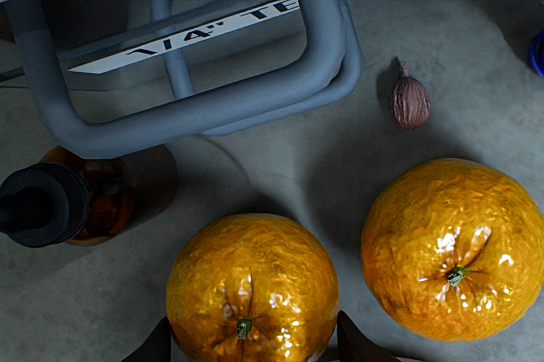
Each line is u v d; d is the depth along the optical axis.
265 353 0.265
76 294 0.333
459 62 0.296
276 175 0.312
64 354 0.337
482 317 0.254
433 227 0.247
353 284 0.312
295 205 0.312
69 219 0.222
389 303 0.265
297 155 0.310
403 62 0.294
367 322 0.312
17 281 0.337
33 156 0.330
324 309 0.269
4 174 0.333
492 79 0.294
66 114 0.162
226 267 0.262
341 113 0.305
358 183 0.307
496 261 0.244
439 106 0.299
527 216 0.251
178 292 0.271
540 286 0.258
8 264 0.337
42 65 0.161
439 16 0.295
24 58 0.162
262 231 0.270
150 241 0.325
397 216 0.256
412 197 0.257
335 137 0.307
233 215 0.288
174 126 0.158
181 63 0.272
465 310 0.252
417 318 0.259
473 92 0.296
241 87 0.155
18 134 0.330
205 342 0.267
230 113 0.156
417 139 0.301
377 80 0.302
